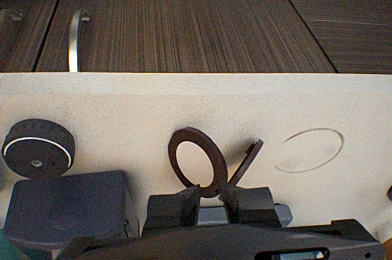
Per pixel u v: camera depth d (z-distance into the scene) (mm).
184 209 185
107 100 277
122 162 346
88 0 432
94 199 329
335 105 317
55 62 338
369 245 132
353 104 319
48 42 361
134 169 359
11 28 373
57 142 279
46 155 280
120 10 422
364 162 406
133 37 383
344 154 386
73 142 305
